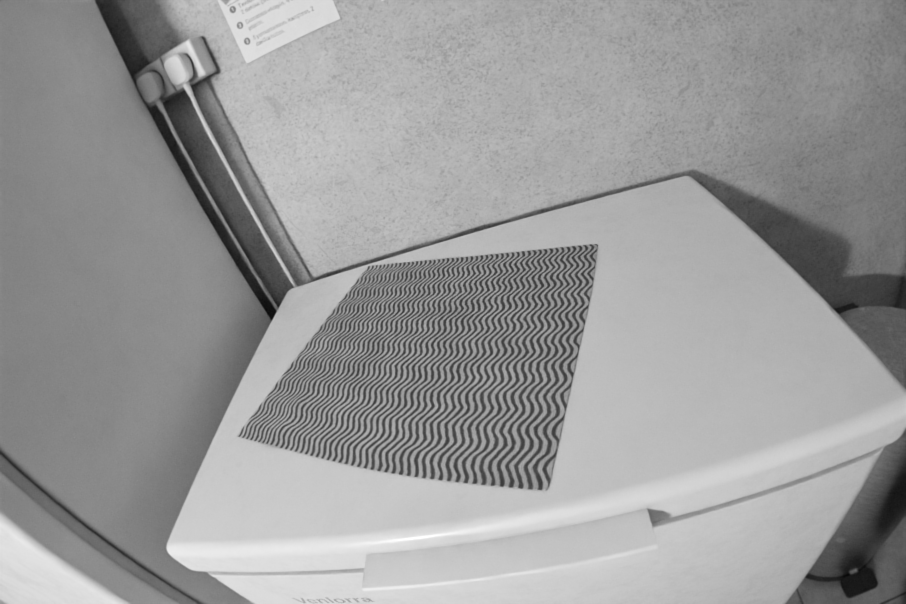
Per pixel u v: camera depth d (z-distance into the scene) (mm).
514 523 337
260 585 442
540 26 638
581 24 634
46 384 393
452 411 450
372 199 811
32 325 391
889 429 282
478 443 408
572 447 372
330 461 447
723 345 398
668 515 331
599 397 405
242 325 787
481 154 763
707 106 697
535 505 340
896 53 594
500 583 324
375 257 880
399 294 669
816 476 322
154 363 563
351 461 437
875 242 831
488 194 805
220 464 492
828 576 755
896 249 838
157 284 602
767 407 330
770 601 524
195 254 701
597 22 630
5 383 345
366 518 378
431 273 687
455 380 485
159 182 643
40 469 358
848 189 764
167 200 655
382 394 504
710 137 728
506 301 569
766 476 306
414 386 498
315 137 743
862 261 861
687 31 627
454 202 815
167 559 480
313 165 773
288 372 600
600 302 511
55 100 453
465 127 736
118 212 549
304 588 437
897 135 686
